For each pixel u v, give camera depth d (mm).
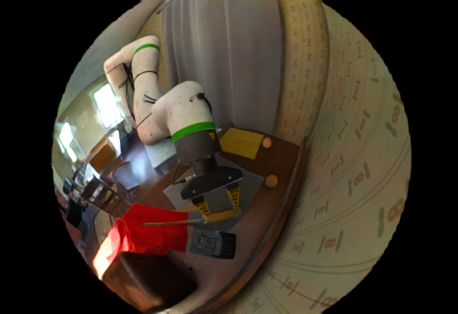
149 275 77
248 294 101
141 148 2170
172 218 311
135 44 143
